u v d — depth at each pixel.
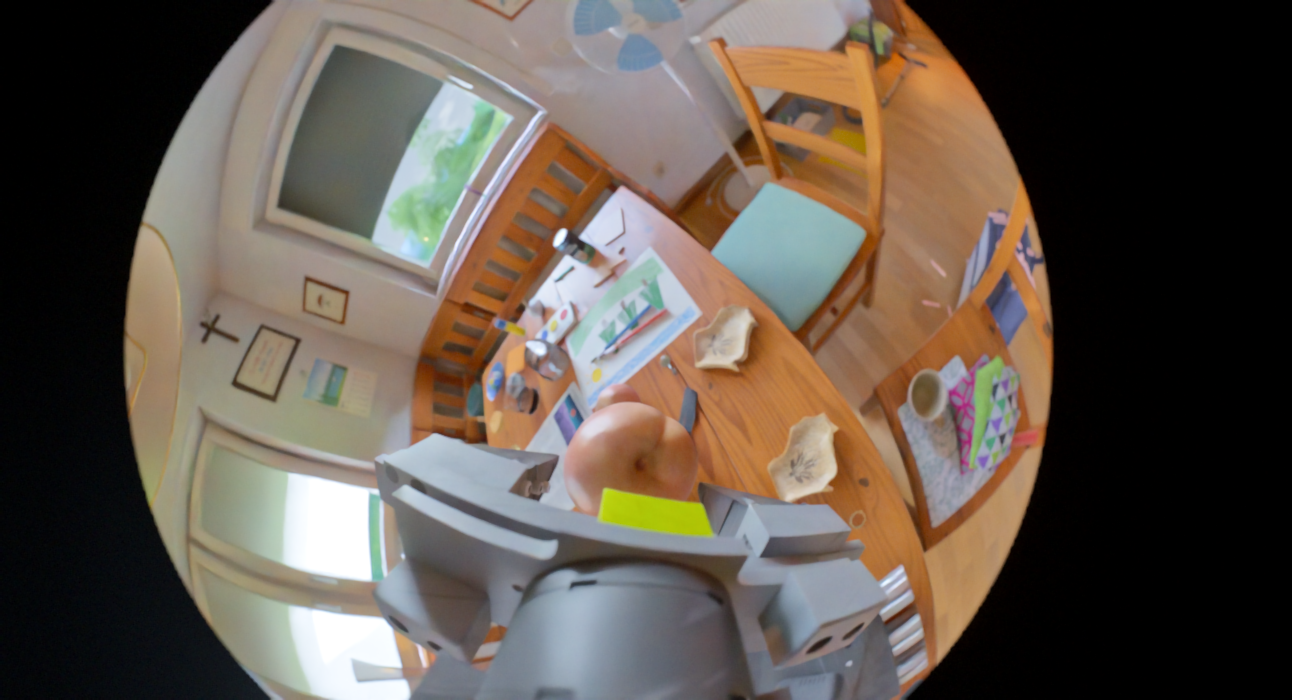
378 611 0.627
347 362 1.243
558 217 1.234
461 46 0.599
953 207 0.310
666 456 0.132
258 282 0.809
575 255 0.672
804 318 0.510
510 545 0.056
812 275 0.501
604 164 1.033
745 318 0.357
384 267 1.258
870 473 0.189
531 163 1.011
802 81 0.259
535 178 1.065
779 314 0.556
